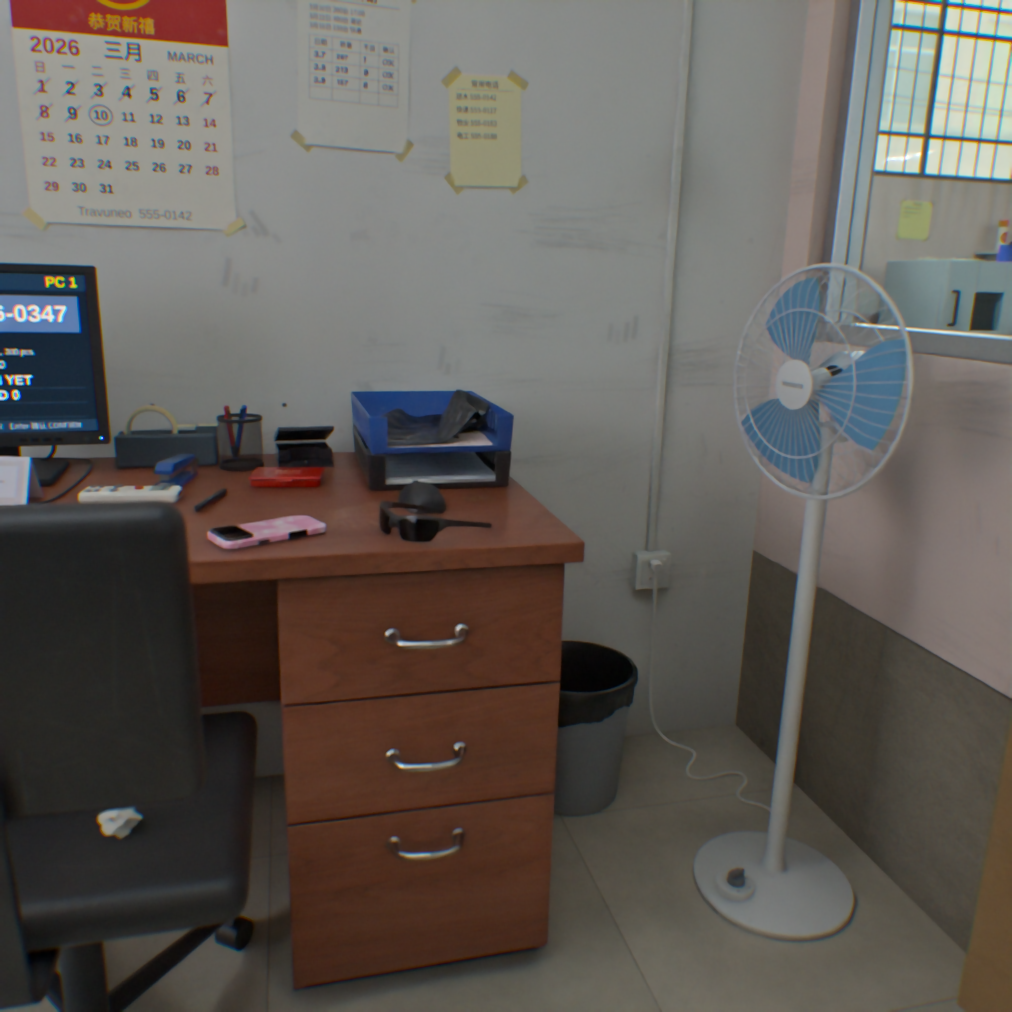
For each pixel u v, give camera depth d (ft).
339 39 5.366
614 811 6.140
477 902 4.487
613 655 6.424
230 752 4.031
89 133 5.156
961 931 4.939
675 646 7.066
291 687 3.948
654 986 4.618
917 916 5.191
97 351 4.863
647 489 6.656
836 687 6.003
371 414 5.877
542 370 6.217
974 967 3.643
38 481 4.500
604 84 5.837
